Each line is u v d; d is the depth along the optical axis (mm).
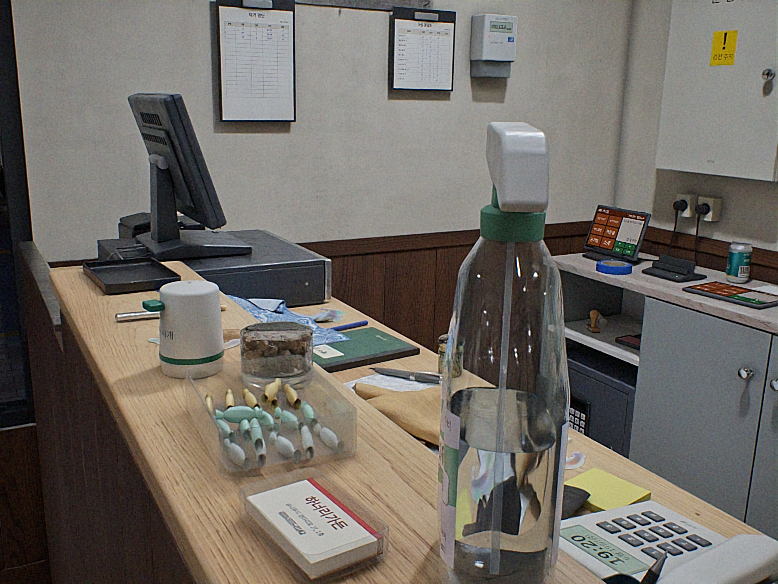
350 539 472
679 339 2230
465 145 2562
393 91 2392
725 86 2341
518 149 379
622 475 931
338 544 466
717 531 813
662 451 2329
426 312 2640
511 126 414
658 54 2687
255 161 2231
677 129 2513
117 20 1974
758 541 688
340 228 2410
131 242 1781
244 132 2197
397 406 989
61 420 1290
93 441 914
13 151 1946
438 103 2478
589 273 2526
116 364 809
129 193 2083
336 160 2352
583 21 2680
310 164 2314
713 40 2361
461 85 2504
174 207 1636
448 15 2399
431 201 2548
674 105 2514
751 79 2263
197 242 1636
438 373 1195
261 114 2185
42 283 1503
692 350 2193
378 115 2386
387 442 639
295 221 2332
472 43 2471
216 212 1534
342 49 2282
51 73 1929
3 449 2077
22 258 1812
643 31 2734
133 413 687
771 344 1979
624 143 2864
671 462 2302
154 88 2054
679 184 2663
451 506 421
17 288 2021
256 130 2212
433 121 2484
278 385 709
